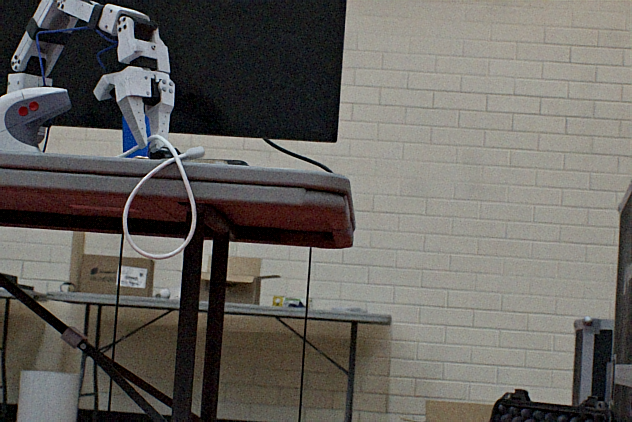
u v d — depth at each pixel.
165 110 2.123
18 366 9.703
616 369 4.069
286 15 2.523
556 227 9.610
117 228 2.722
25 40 2.276
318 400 9.601
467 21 9.729
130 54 2.119
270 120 2.512
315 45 2.517
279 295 9.660
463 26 9.728
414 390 9.579
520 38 9.706
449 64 9.715
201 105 2.521
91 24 2.176
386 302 9.626
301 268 9.665
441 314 9.605
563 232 9.606
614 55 9.671
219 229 2.478
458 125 9.685
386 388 9.587
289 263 9.671
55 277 9.733
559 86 9.673
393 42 9.741
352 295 9.639
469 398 9.559
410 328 9.607
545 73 9.683
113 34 2.152
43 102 2.092
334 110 2.506
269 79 2.517
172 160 2.010
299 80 2.514
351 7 9.770
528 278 9.596
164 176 2.013
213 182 2.013
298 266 9.667
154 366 9.664
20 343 9.713
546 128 9.658
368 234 9.661
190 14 2.533
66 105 2.102
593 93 9.660
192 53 2.528
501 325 9.583
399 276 9.634
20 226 2.757
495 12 9.725
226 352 9.649
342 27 2.515
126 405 9.654
